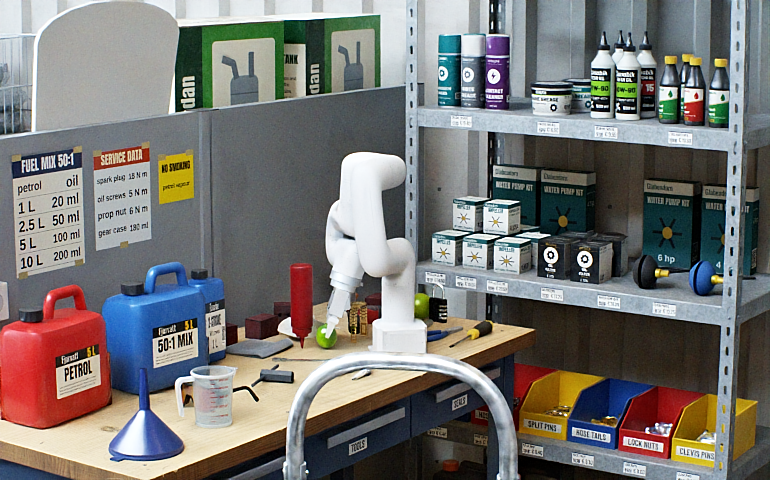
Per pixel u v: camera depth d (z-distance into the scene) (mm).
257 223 4284
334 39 4644
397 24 5050
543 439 4375
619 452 4254
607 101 4168
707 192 4384
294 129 4375
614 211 4713
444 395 3867
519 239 4436
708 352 4596
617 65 4133
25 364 3254
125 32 3799
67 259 3704
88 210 3747
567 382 4604
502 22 4770
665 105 4056
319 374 2781
